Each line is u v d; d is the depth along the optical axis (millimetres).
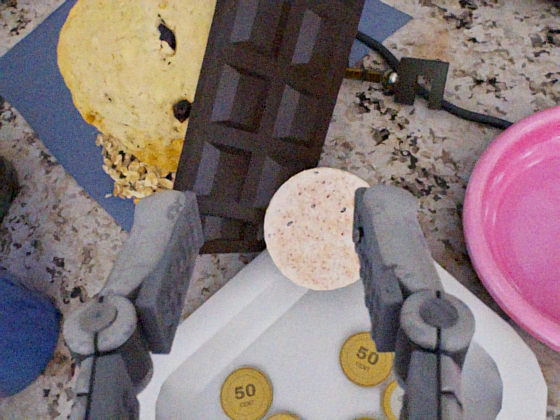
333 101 209
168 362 209
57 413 233
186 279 102
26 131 317
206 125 186
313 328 223
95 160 294
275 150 203
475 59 280
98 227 275
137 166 267
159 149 213
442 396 67
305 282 209
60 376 241
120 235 270
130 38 187
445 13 299
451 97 272
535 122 223
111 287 88
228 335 218
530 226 224
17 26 366
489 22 290
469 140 258
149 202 107
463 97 270
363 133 272
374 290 90
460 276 228
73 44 195
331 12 196
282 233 206
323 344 219
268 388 213
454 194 246
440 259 233
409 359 79
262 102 192
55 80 332
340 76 207
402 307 80
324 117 209
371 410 204
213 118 186
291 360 219
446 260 232
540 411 177
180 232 101
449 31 292
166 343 91
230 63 183
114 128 205
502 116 261
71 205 285
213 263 253
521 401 179
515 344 188
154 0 185
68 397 235
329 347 218
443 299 80
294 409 210
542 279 213
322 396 210
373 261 90
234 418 210
